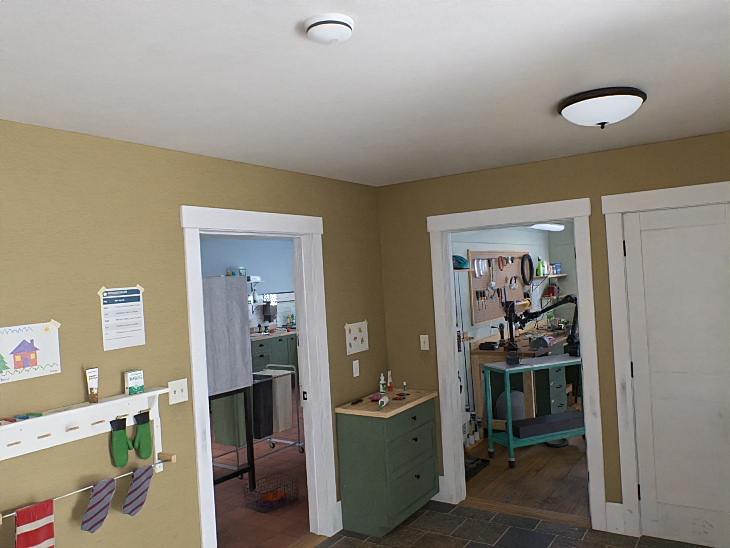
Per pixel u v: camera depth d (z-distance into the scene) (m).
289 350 9.175
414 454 4.045
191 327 2.991
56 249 2.444
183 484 2.915
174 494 2.866
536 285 7.870
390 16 1.589
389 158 3.527
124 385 2.674
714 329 3.347
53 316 2.418
